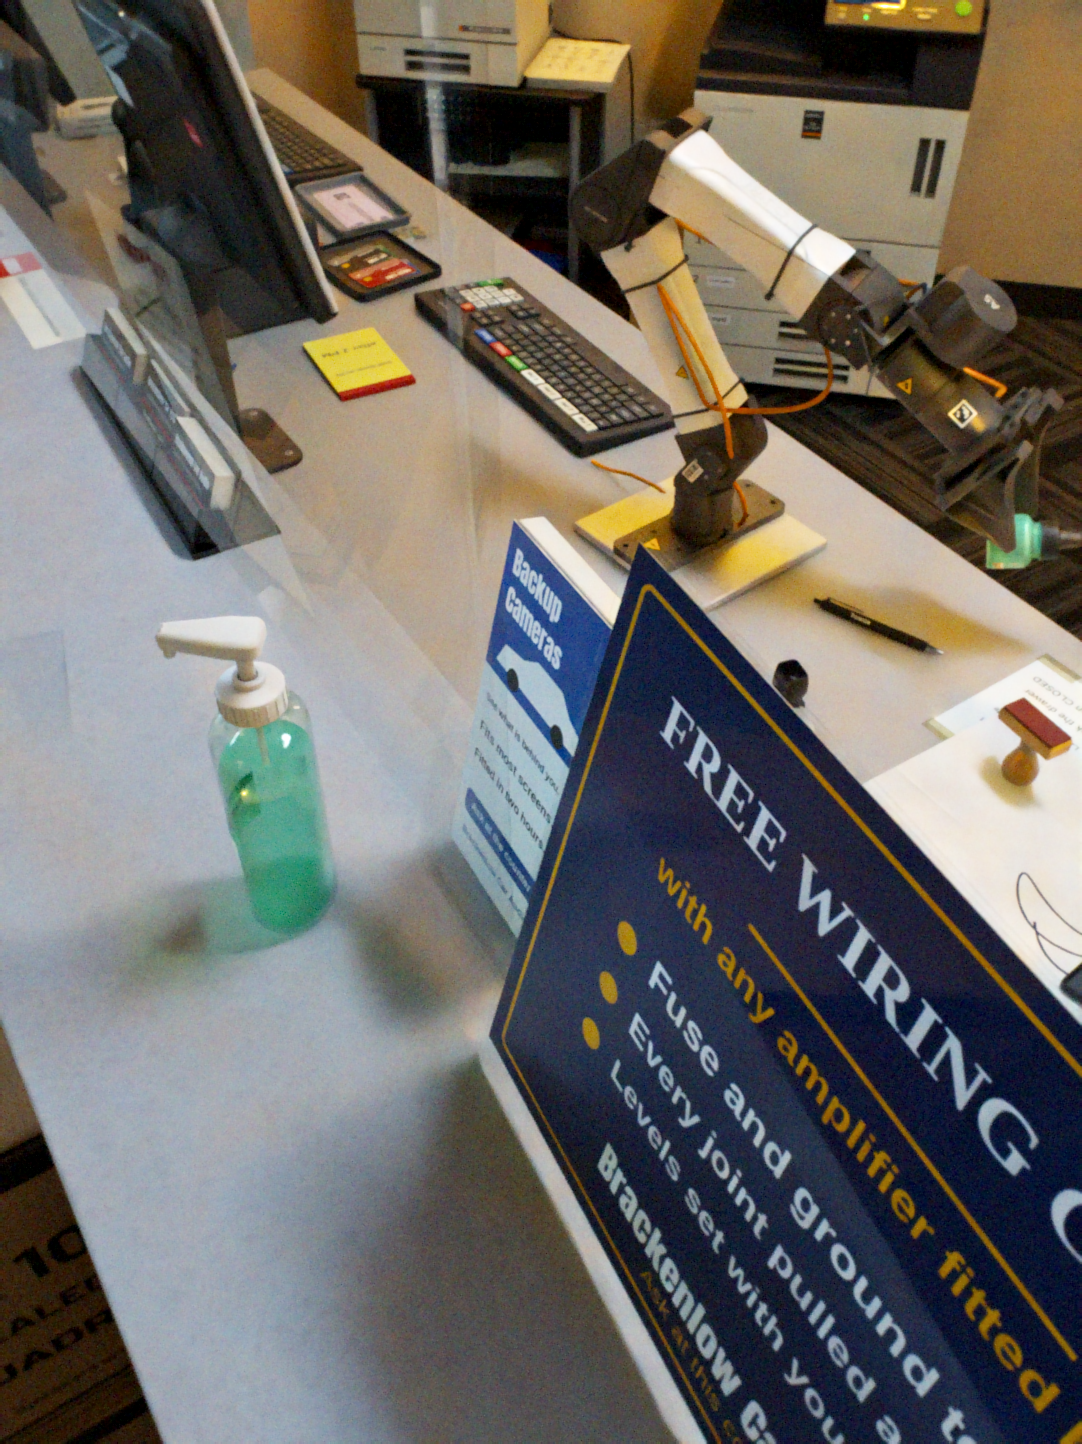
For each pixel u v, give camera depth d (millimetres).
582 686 596
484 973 695
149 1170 617
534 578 617
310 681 860
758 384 3503
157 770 803
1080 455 3251
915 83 2820
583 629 586
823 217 3057
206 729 828
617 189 1177
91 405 1108
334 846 758
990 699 1249
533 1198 606
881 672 1277
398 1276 581
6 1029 673
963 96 2816
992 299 1100
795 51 2919
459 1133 629
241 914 724
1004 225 3609
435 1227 596
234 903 729
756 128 2956
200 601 920
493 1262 585
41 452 1056
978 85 3385
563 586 595
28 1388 925
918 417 1174
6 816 776
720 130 2977
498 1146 625
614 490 1501
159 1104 641
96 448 1060
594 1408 541
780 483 1509
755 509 1435
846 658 1292
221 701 613
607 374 1651
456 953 704
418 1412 540
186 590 928
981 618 1335
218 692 617
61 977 695
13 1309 854
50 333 1197
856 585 1374
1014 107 3401
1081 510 3084
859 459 3243
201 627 599
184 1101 642
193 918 722
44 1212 810
